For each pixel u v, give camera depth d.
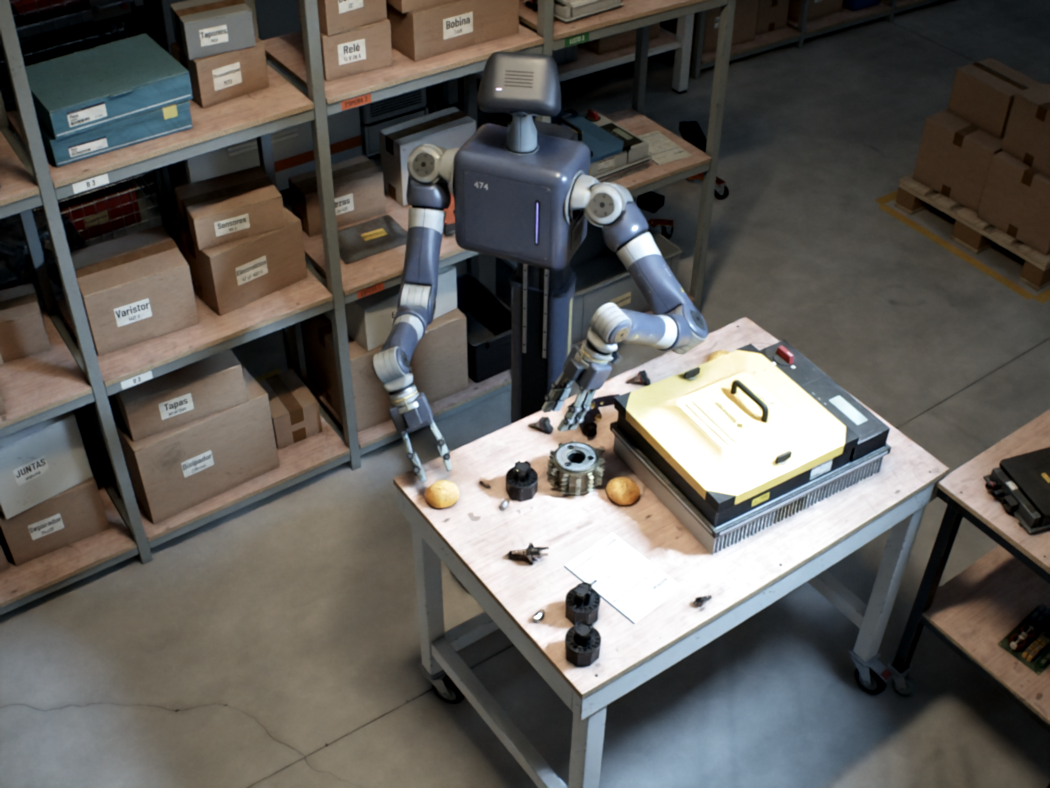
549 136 2.795
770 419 2.624
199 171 4.763
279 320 3.393
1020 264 4.963
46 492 3.333
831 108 6.025
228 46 2.990
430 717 3.186
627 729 3.171
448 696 3.190
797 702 3.245
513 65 2.574
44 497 3.337
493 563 2.523
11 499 3.259
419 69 3.225
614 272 4.632
